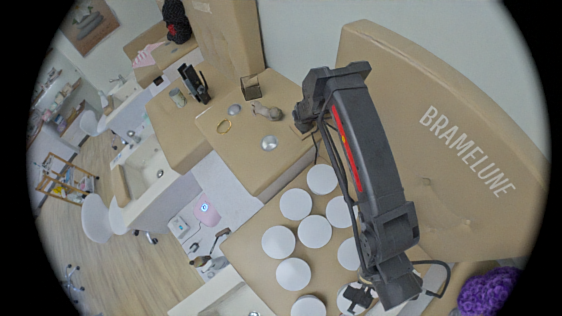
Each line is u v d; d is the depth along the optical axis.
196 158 0.950
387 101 0.363
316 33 0.512
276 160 0.647
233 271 0.768
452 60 0.261
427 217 0.460
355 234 0.227
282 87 0.803
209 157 1.010
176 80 1.183
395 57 0.284
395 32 0.315
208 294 0.715
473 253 0.345
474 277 0.346
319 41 0.529
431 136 0.318
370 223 0.211
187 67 0.780
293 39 0.612
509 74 0.171
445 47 0.256
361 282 0.286
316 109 0.311
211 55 1.053
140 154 1.204
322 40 0.517
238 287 0.815
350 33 0.321
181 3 0.949
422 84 0.272
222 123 0.742
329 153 0.253
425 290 0.221
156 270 1.278
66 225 1.473
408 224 0.191
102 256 1.309
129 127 1.603
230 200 0.890
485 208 0.267
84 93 1.922
